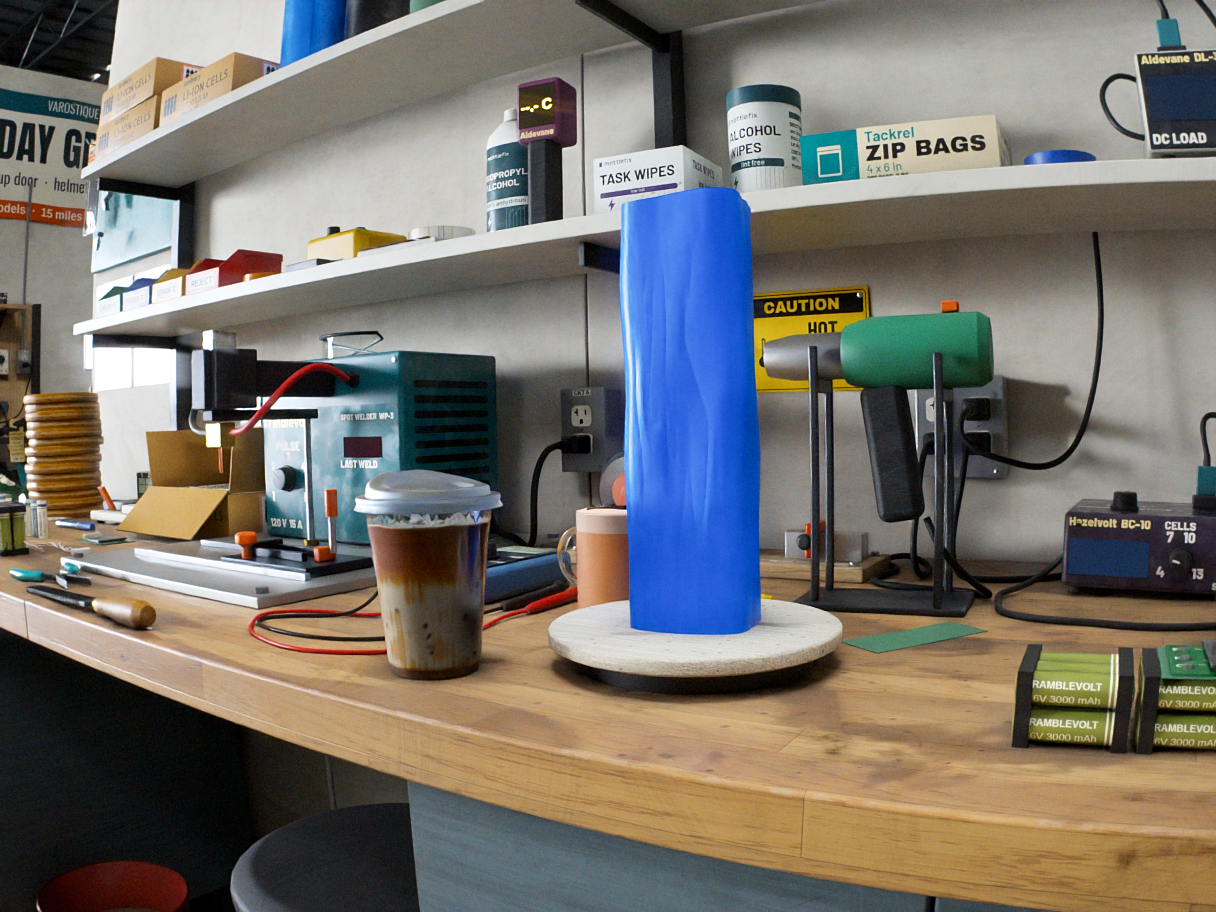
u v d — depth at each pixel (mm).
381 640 742
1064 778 398
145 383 2018
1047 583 895
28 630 868
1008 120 1020
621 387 1333
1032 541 1039
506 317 1436
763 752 473
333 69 1281
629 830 467
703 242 616
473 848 567
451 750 531
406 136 1537
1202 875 314
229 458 1645
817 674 618
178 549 1206
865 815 399
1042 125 998
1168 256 930
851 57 1121
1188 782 368
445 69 1321
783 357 855
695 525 628
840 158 893
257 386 1148
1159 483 953
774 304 1200
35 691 1437
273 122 1498
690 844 448
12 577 1008
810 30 1147
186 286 1491
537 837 539
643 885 500
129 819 1586
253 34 1778
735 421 620
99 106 4427
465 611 629
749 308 634
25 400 1729
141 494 1765
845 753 464
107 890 1444
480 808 562
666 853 491
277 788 1832
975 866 370
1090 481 998
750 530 639
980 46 1028
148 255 1995
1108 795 371
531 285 1408
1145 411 958
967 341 765
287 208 1714
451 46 1232
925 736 480
